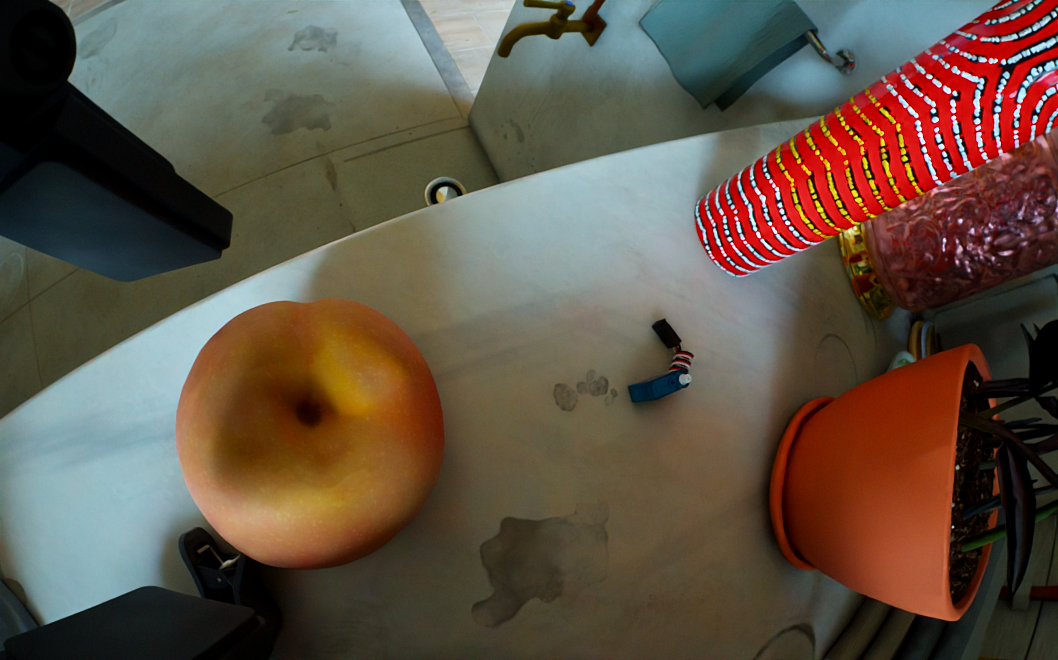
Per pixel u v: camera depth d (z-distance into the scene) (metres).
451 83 1.233
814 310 0.270
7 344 0.543
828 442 0.179
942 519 0.103
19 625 0.051
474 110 1.161
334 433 0.088
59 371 0.626
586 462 0.183
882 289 0.284
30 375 0.574
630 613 0.173
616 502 0.183
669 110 0.632
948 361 0.136
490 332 0.180
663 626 0.177
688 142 0.257
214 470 0.069
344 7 1.155
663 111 0.643
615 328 0.203
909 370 0.159
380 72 1.151
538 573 0.163
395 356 0.101
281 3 1.069
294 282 0.154
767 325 0.245
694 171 0.252
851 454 0.159
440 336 0.172
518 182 0.202
